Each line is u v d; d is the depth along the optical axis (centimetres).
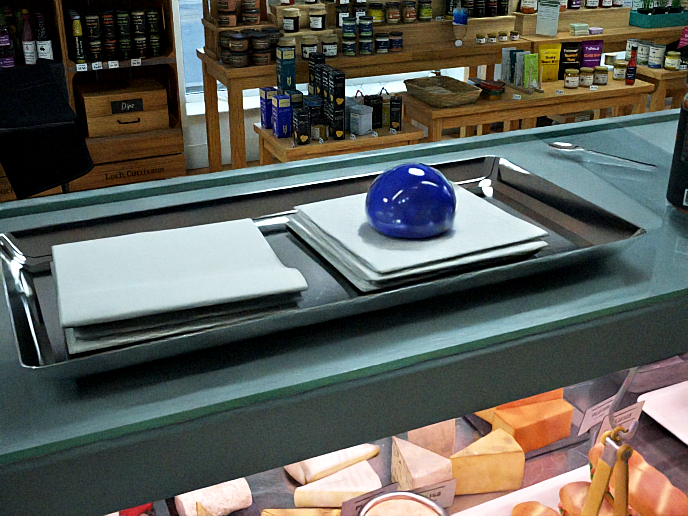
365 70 383.7
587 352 55.3
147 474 44.8
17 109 323.8
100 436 42.3
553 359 54.2
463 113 367.1
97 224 62.3
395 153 83.1
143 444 44.0
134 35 390.1
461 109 365.9
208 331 47.0
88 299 49.4
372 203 59.8
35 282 57.0
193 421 45.0
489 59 408.4
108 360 45.5
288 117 349.5
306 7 381.3
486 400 53.1
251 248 59.7
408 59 387.5
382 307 52.7
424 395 50.8
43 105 328.4
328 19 388.5
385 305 52.6
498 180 74.1
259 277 52.7
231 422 45.7
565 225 65.6
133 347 45.4
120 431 42.6
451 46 399.4
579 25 423.6
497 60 410.5
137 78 425.7
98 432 42.1
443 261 56.7
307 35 371.6
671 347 58.7
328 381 46.8
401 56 385.5
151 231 63.6
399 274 55.0
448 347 49.5
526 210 68.8
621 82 409.4
